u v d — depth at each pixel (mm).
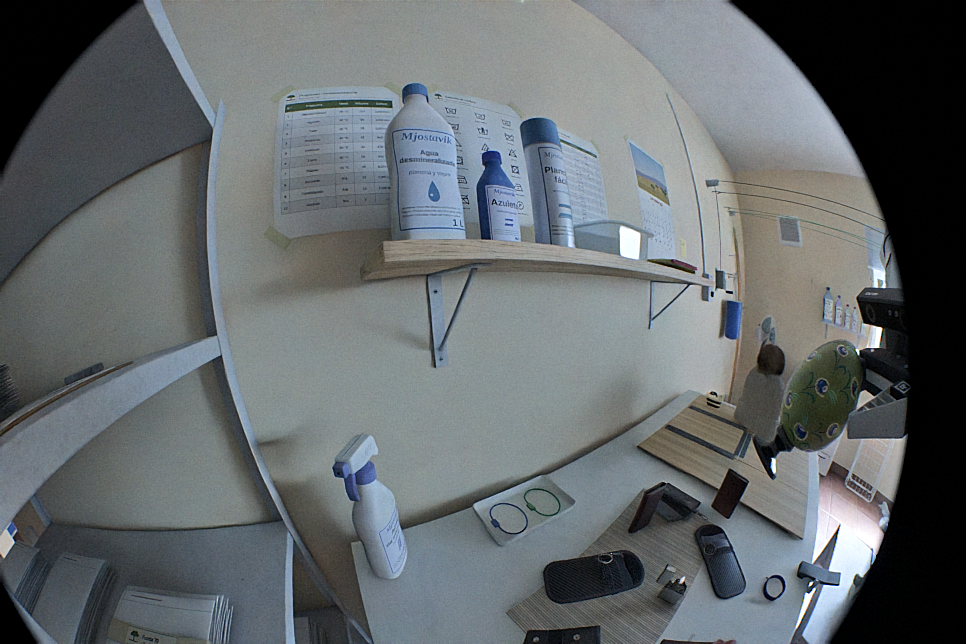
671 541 334
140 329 274
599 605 276
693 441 581
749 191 1002
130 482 301
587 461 647
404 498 533
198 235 274
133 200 201
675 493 434
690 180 703
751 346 1540
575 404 647
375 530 349
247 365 366
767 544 186
